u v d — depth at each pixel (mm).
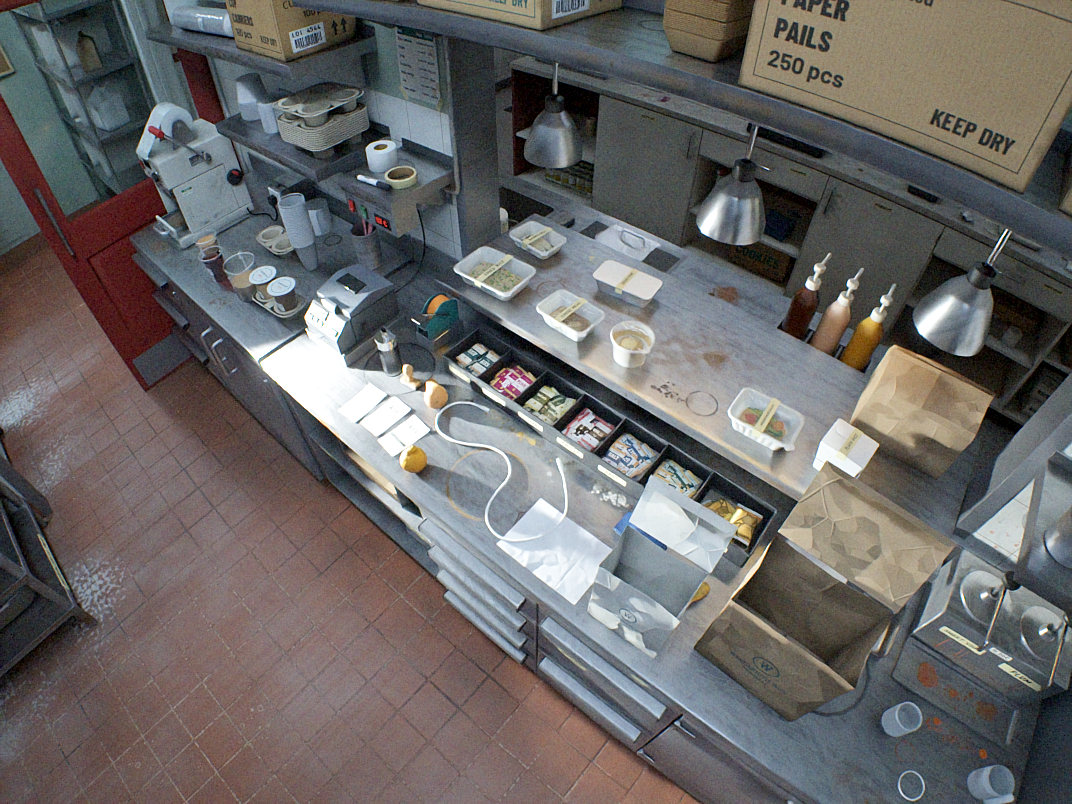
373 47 1545
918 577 907
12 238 3597
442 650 2052
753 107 741
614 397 1680
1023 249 2188
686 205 3252
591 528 1405
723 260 3414
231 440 2670
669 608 1244
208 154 2047
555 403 1623
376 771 1765
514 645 1616
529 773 1775
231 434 2693
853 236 2691
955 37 533
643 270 1829
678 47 817
